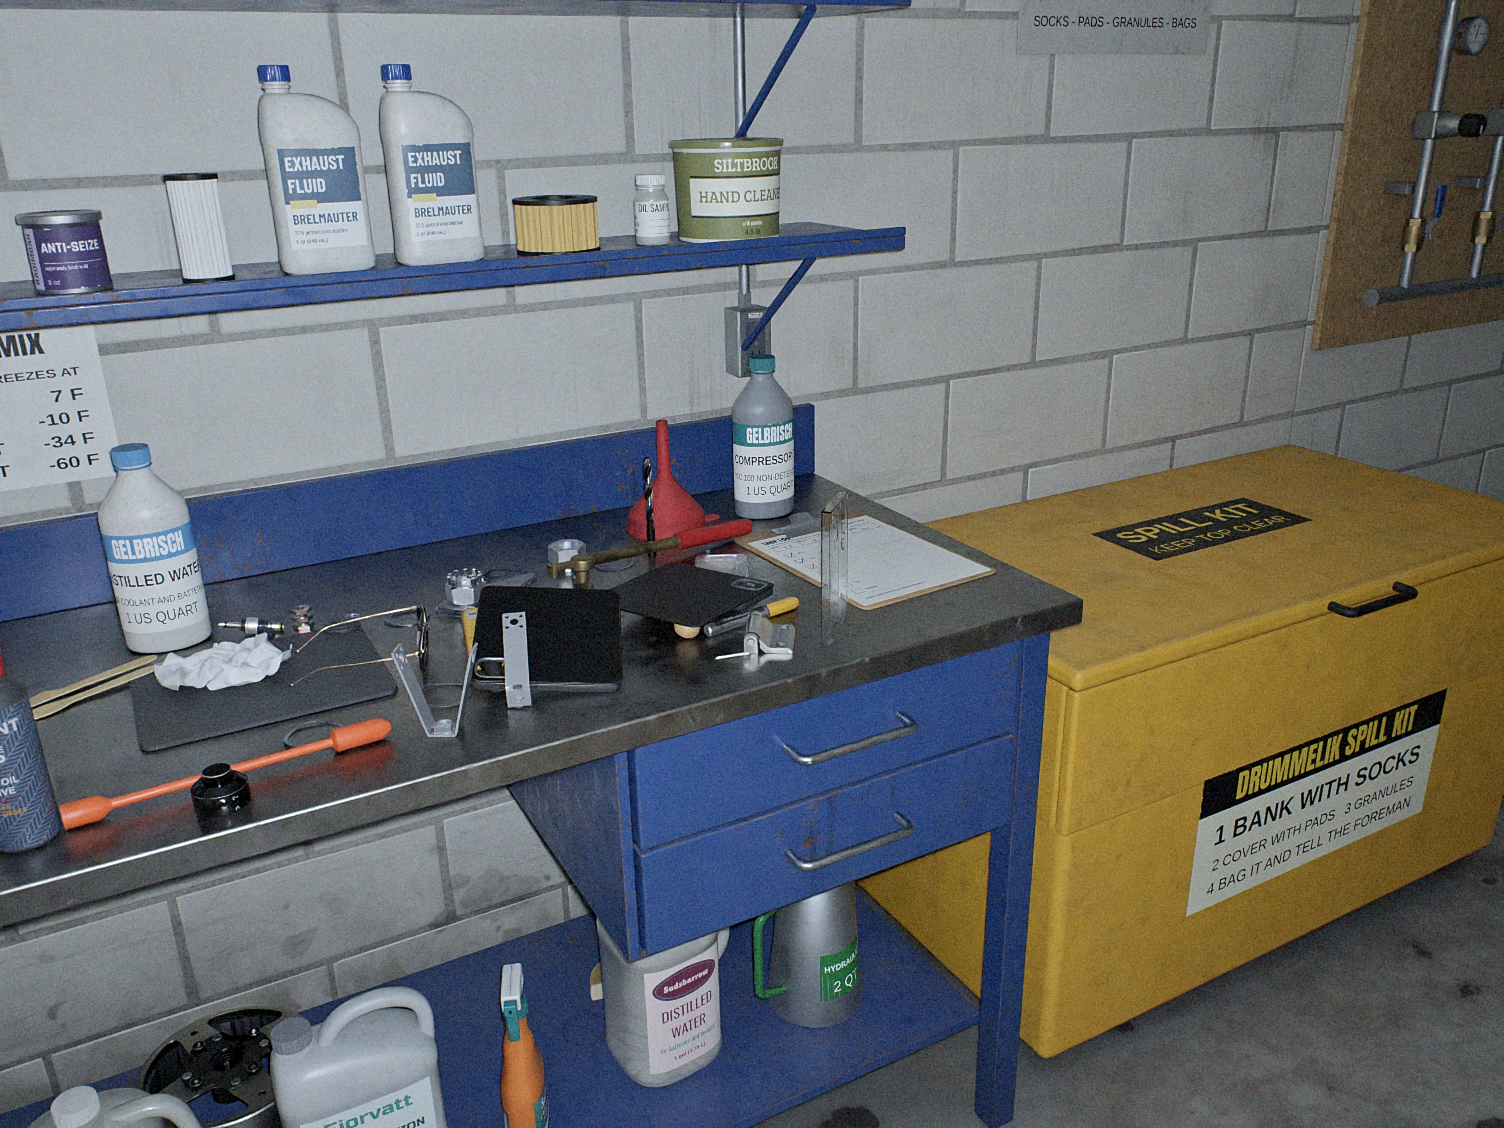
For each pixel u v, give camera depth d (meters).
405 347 1.729
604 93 1.754
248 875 1.860
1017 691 1.601
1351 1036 2.051
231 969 1.893
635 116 1.788
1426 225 2.588
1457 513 2.250
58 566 1.559
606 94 1.756
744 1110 1.671
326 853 1.912
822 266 2.020
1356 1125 1.876
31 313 1.246
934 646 1.448
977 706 1.552
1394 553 2.065
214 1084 1.606
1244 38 2.317
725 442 1.986
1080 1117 1.900
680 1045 1.698
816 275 2.022
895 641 1.441
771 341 2.017
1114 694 1.732
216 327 1.602
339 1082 1.418
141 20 1.457
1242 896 2.062
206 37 1.495
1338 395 2.791
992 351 2.253
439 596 1.599
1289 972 2.202
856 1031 1.808
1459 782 2.311
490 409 1.818
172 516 1.409
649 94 1.788
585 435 1.907
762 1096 1.694
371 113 1.611
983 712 1.560
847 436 2.152
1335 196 2.567
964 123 2.070
